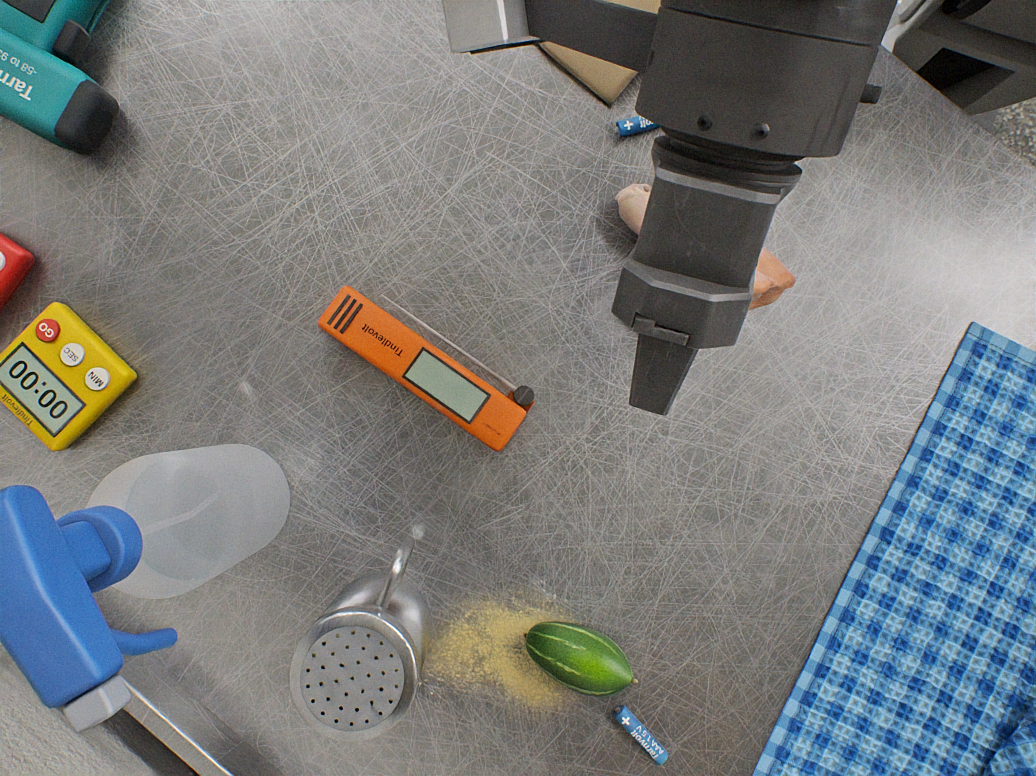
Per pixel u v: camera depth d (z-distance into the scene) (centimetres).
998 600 51.5
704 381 52.2
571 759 51.3
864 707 51.3
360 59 52.9
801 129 29.0
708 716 51.4
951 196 52.7
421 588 51.7
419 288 52.4
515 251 52.5
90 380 49.8
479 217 52.6
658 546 51.8
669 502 51.9
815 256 52.5
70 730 49.8
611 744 51.4
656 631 51.6
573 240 52.5
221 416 52.0
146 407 52.1
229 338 52.2
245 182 52.6
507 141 52.8
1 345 52.2
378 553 51.8
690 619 51.7
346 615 41.6
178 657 51.5
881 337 52.4
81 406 49.9
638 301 31.9
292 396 52.1
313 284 52.4
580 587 51.7
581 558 51.8
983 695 51.3
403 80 52.9
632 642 51.6
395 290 52.4
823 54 27.7
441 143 52.7
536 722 51.4
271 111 52.8
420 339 50.3
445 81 52.9
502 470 52.0
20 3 49.5
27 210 52.5
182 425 52.0
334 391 52.1
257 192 52.6
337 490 51.9
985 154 52.8
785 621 51.7
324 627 41.5
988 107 93.2
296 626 51.6
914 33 86.7
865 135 52.8
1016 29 80.7
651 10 52.2
